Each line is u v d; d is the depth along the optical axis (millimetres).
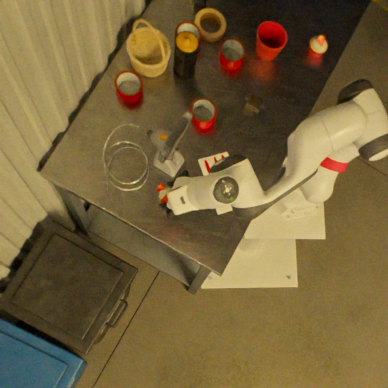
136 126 1578
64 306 1856
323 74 1876
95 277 1889
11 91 1270
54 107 1511
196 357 2568
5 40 1133
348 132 1236
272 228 1948
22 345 1813
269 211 1952
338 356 2730
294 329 2693
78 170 1653
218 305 2619
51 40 1320
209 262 1715
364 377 2750
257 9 1845
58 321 1846
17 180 1525
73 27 1388
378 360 2777
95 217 2354
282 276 2694
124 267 1925
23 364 1807
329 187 1602
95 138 1675
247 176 1288
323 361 2709
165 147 1456
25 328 2410
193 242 1710
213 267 1717
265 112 1812
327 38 1894
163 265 2399
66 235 1892
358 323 2773
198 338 2580
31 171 1637
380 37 2980
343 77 2903
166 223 1697
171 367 2537
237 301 2642
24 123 1423
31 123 1462
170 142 1458
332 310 2749
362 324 2778
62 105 1548
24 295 1831
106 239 2355
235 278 2639
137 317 2526
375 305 2805
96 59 1649
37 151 1602
